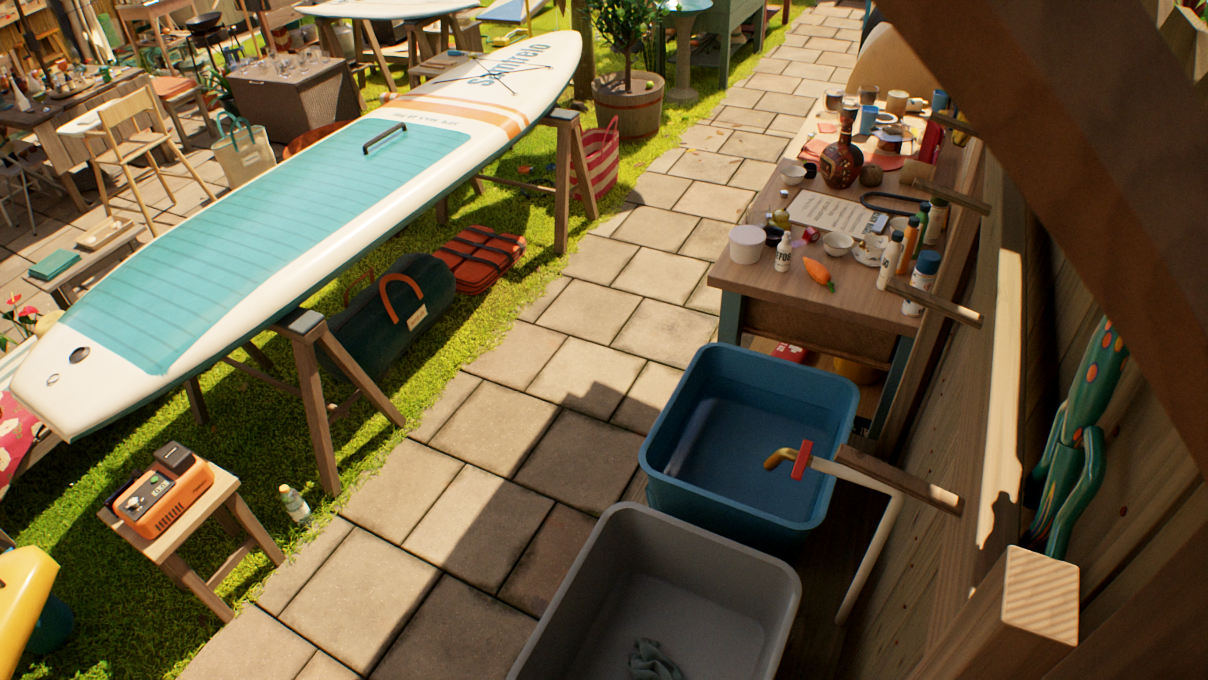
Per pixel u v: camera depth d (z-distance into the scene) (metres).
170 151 4.690
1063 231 0.120
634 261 3.325
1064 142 0.101
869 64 2.957
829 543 1.493
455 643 1.892
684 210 3.678
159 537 1.687
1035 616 0.296
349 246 2.091
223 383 2.801
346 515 2.254
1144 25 0.094
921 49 0.114
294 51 5.353
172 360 1.701
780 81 5.111
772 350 2.503
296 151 3.906
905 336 1.608
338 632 1.928
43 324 2.411
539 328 2.965
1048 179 0.112
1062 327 0.584
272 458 2.469
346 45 5.919
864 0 6.971
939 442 1.132
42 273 2.749
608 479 2.309
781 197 2.041
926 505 1.063
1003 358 0.541
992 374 0.530
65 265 2.807
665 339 2.858
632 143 4.329
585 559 1.265
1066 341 0.559
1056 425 0.436
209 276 1.937
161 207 4.167
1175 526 0.283
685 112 4.731
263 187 2.379
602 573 1.365
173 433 2.594
